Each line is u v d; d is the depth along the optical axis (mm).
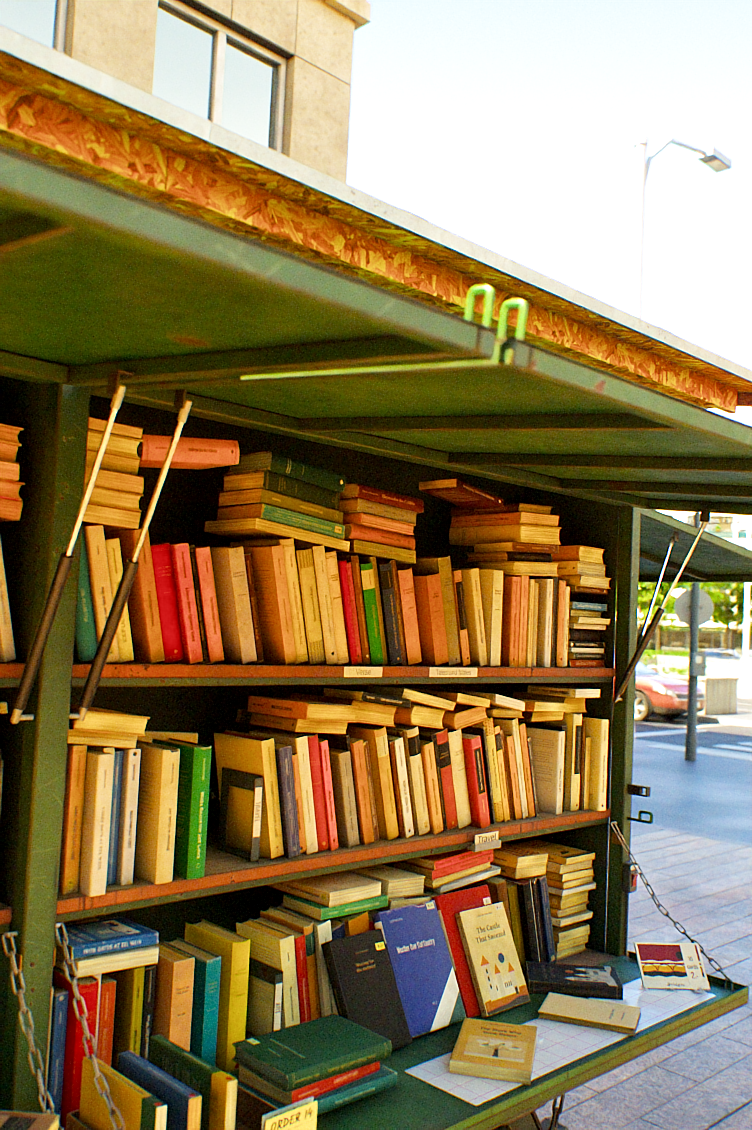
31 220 706
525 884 2282
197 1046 1700
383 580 1995
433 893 2152
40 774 1436
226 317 979
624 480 2115
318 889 1928
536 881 2348
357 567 1948
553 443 1644
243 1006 1754
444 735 2129
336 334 996
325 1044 1645
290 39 8954
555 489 2249
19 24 7380
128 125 1281
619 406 1067
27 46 1112
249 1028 1907
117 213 640
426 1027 1911
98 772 1528
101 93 1177
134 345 1197
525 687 2723
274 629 1825
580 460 1754
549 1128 2274
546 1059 1831
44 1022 1436
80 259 824
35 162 602
